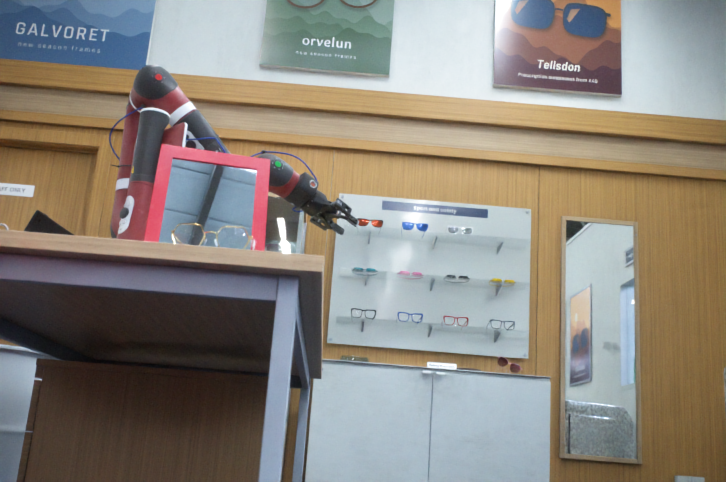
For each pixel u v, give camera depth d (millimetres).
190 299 1461
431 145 4740
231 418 2048
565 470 4303
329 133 4736
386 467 3981
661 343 4500
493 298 4499
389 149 4705
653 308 4550
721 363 4483
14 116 4670
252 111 4753
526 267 4552
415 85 4869
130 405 2047
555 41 4942
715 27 5048
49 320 1853
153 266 1203
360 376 4090
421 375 4103
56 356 2273
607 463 4321
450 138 4756
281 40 4874
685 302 4566
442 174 4709
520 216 4628
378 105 4752
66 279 1193
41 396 2044
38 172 4698
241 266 1173
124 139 2421
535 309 4523
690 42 5014
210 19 4931
